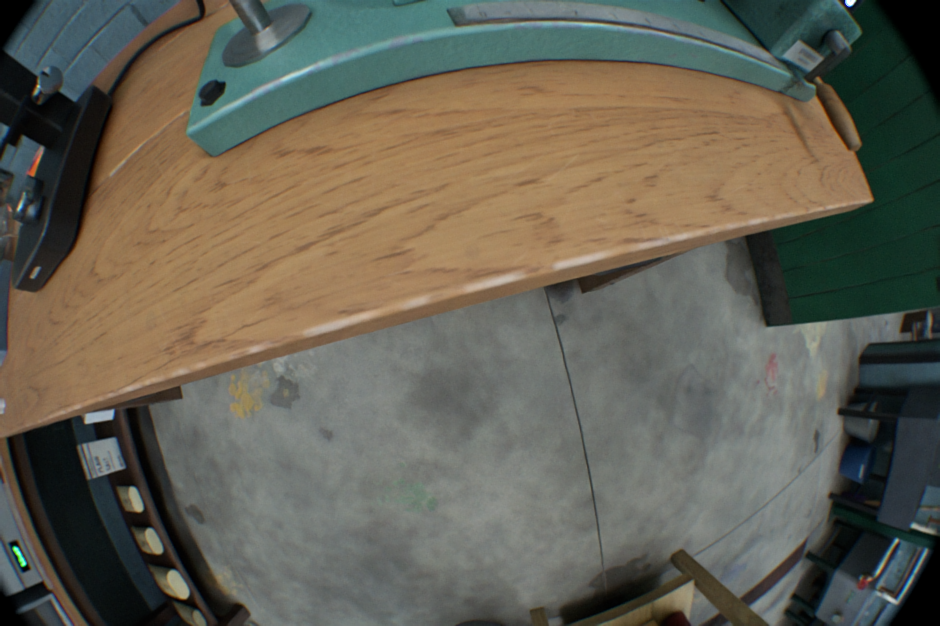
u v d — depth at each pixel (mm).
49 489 420
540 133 132
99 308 132
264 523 974
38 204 90
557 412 996
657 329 1011
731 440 962
